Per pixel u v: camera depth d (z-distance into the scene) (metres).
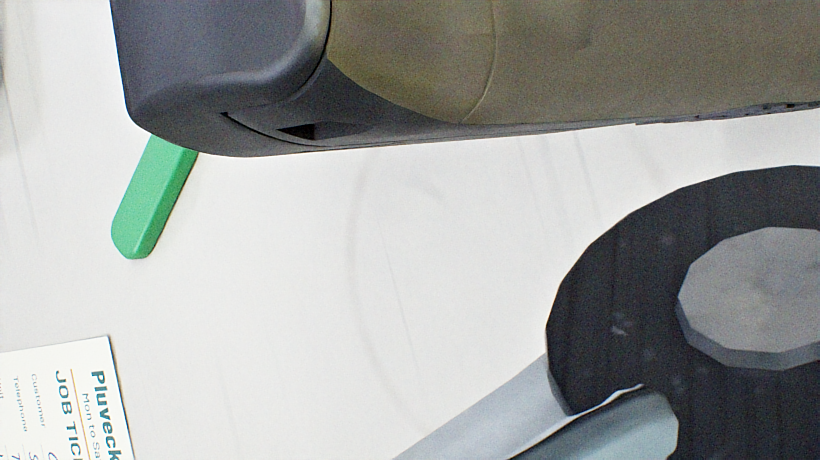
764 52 0.142
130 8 0.104
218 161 0.292
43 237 0.345
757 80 0.143
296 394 0.283
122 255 0.321
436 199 0.250
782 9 0.148
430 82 0.100
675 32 0.124
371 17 0.094
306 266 0.276
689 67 0.127
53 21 0.332
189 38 0.098
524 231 0.237
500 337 0.243
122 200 0.308
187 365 0.308
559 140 0.229
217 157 0.292
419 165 0.252
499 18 0.102
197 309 0.303
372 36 0.095
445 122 0.104
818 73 0.159
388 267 0.260
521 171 0.236
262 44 0.094
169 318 0.311
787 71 0.150
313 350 0.278
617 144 0.221
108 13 0.315
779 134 0.200
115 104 0.316
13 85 0.348
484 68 0.102
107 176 0.322
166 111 0.104
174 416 0.314
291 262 0.279
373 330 0.265
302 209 0.275
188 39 0.098
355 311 0.268
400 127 0.102
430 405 0.257
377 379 0.266
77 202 0.332
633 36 0.117
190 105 0.101
